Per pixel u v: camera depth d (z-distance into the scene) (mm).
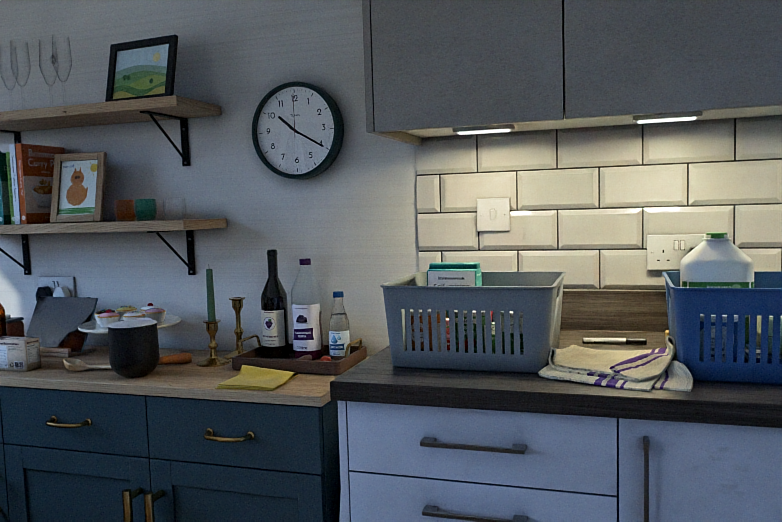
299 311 1891
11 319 2206
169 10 2077
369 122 1504
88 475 1801
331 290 1992
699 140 1653
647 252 1703
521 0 1383
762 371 1206
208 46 2047
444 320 1370
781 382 1200
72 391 1784
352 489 1357
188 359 1932
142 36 2114
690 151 1661
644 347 1545
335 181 1959
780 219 1614
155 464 1722
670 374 1262
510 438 1250
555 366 1319
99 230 1957
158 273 2170
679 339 1247
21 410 1842
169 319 2038
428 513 1280
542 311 1308
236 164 2052
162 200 2142
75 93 2208
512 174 1799
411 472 1316
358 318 1973
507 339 1337
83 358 2057
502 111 1414
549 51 1375
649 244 1699
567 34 1362
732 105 1283
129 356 1755
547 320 1313
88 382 1760
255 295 2070
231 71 2030
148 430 1720
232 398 1631
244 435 1614
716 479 1148
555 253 1782
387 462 1329
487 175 1819
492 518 1246
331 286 1991
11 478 1874
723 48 1280
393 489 1330
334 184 1961
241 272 2078
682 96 1308
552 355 1340
